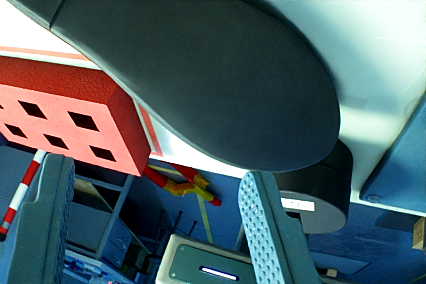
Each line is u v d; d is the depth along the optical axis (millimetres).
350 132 315
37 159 1553
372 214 2264
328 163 313
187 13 201
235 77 215
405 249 2655
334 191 302
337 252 3130
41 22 174
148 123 407
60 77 342
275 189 146
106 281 3398
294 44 231
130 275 4976
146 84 199
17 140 476
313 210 315
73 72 344
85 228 2618
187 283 518
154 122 401
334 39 234
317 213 319
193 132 212
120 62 193
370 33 219
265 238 131
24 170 2851
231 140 222
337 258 3282
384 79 249
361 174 370
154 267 3867
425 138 270
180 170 2343
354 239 2740
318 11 218
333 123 260
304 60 237
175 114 206
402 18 200
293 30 238
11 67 356
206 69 207
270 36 222
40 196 115
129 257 4294
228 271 532
